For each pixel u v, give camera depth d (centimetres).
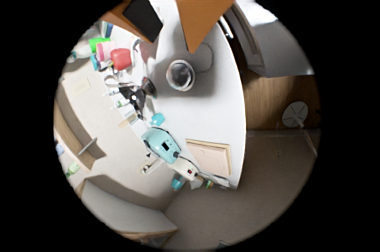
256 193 38.1
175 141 39.1
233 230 20.0
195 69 13.0
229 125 16.4
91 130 25.4
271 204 22.0
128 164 40.2
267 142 71.3
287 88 43.5
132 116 36.3
